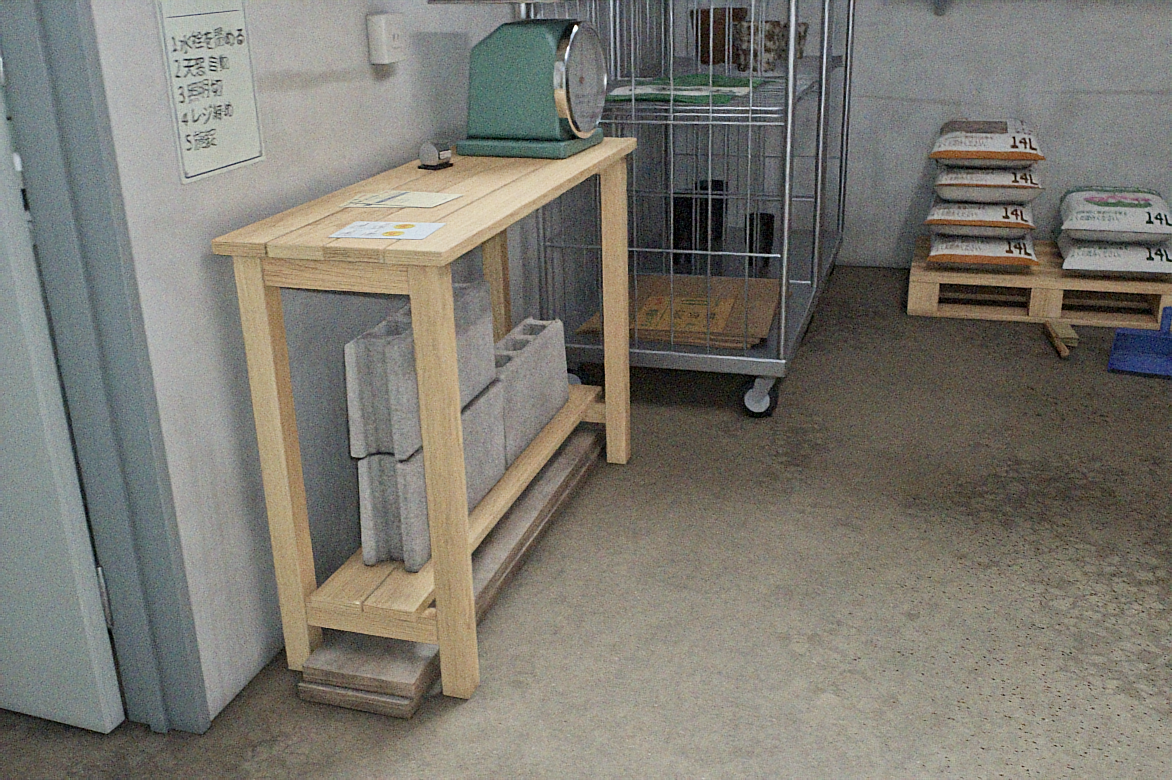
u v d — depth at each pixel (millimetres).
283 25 1812
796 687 1817
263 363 1707
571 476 2478
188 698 1728
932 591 2075
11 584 1702
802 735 1706
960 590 2075
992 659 1873
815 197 3263
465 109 2506
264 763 1680
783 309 2720
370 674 1778
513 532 2203
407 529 1841
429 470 1685
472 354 2032
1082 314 3525
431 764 1668
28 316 1524
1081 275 3528
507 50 2185
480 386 2080
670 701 1792
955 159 3487
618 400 2576
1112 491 2431
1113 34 3703
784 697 1793
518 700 1805
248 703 1817
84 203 1478
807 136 4094
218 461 1738
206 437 1704
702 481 2532
